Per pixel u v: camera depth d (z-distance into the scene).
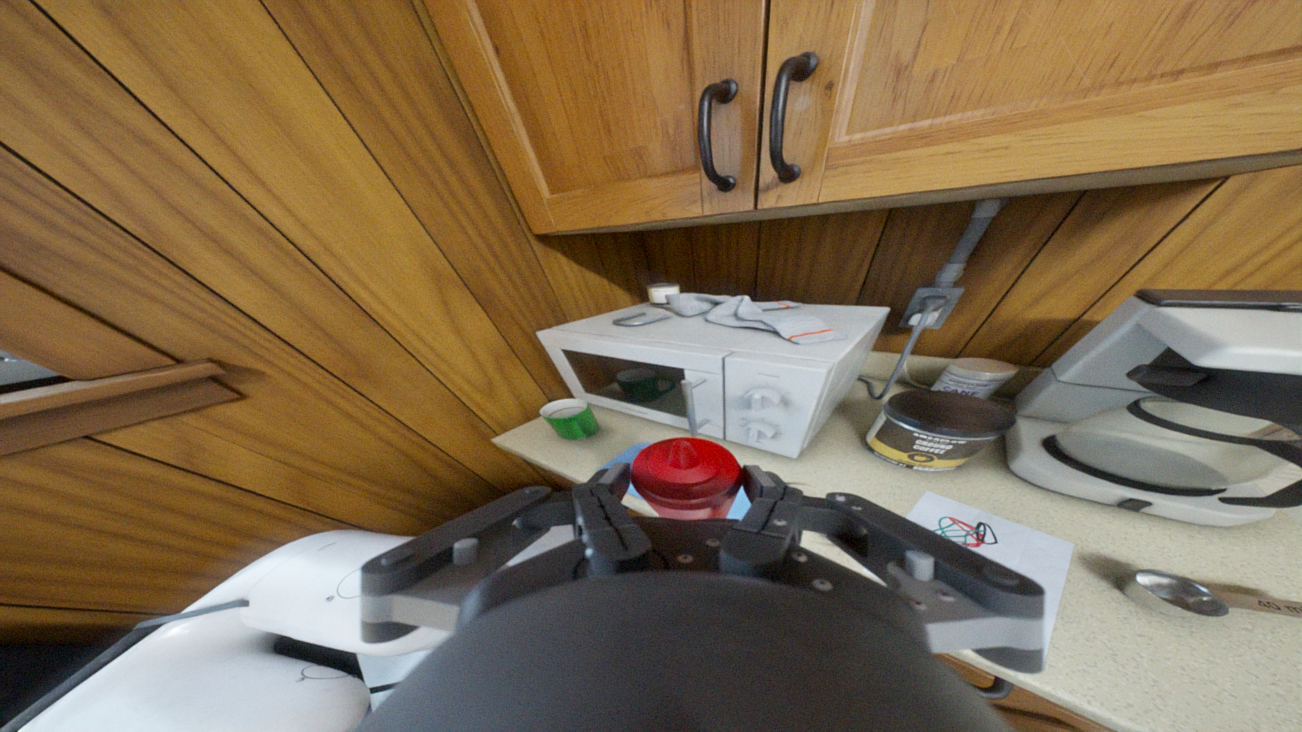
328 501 0.510
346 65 0.343
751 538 0.074
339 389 0.459
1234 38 0.175
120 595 0.388
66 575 0.352
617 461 0.512
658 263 0.794
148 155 0.286
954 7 0.205
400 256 0.445
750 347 0.402
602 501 0.101
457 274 0.509
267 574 0.235
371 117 0.371
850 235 0.555
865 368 0.715
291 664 0.210
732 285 0.742
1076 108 0.211
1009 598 0.062
